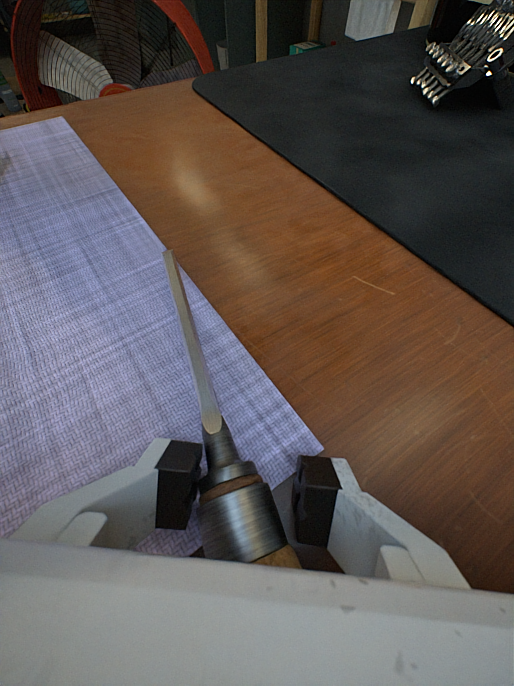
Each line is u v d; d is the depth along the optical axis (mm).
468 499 97
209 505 77
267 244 167
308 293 147
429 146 222
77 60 1029
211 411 98
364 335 133
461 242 163
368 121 246
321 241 168
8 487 98
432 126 240
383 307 142
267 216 181
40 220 177
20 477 100
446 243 162
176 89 294
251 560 69
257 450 104
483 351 128
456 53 261
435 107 260
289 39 2020
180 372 121
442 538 92
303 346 130
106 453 104
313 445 105
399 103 265
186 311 122
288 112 256
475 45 238
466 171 202
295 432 108
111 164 215
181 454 82
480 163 208
